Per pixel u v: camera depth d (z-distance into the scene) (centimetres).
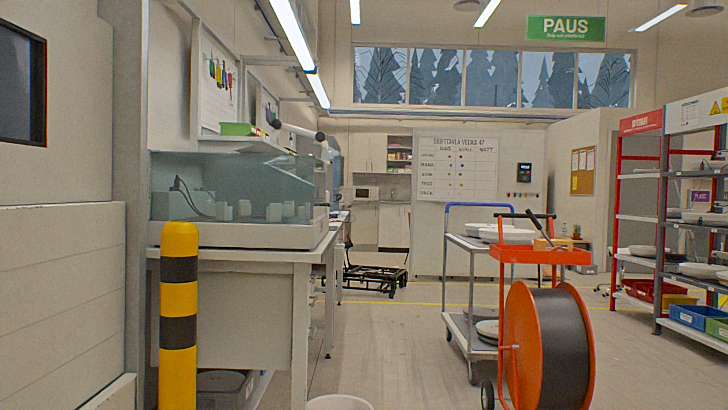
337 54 932.7
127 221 152.1
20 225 104.7
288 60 323.6
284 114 556.2
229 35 326.5
